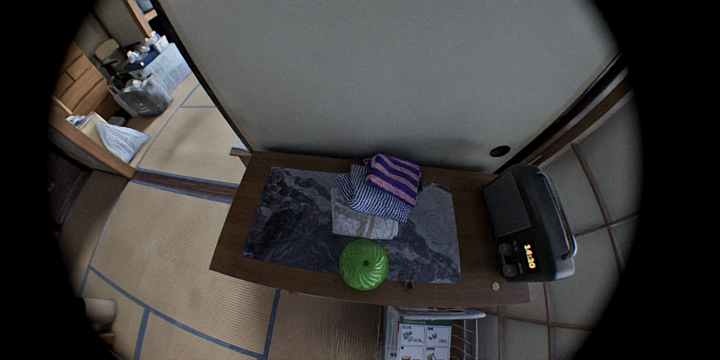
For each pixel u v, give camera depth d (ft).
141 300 3.022
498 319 1.575
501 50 0.872
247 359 2.664
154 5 0.790
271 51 1.104
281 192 1.763
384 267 1.194
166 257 3.614
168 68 6.970
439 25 0.848
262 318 3.091
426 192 1.731
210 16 0.901
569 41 0.686
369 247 1.224
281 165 1.929
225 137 5.543
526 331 1.230
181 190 4.571
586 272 0.870
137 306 2.934
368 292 1.309
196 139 5.554
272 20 0.930
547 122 1.208
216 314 3.071
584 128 0.993
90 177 4.844
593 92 0.854
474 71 1.027
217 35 1.011
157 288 3.219
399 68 1.112
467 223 1.558
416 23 0.863
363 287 1.188
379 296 1.291
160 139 5.649
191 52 1.116
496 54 0.900
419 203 1.676
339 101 1.418
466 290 1.268
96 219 3.993
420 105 1.340
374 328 3.004
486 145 1.593
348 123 1.621
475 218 1.577
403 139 1.707
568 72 0.831
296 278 1.369
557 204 0.950
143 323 2.756
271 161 1.958
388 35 0.945
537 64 0.869
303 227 1.585
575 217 1.073
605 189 0.846
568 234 0.839
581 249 0.963
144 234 3.874
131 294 3.055
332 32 0.971
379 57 1.069
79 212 4.069
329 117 1.586
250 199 1.730
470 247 1.445
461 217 1.590
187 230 3.990
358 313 3.156
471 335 1.992
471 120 1.374
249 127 1.838
